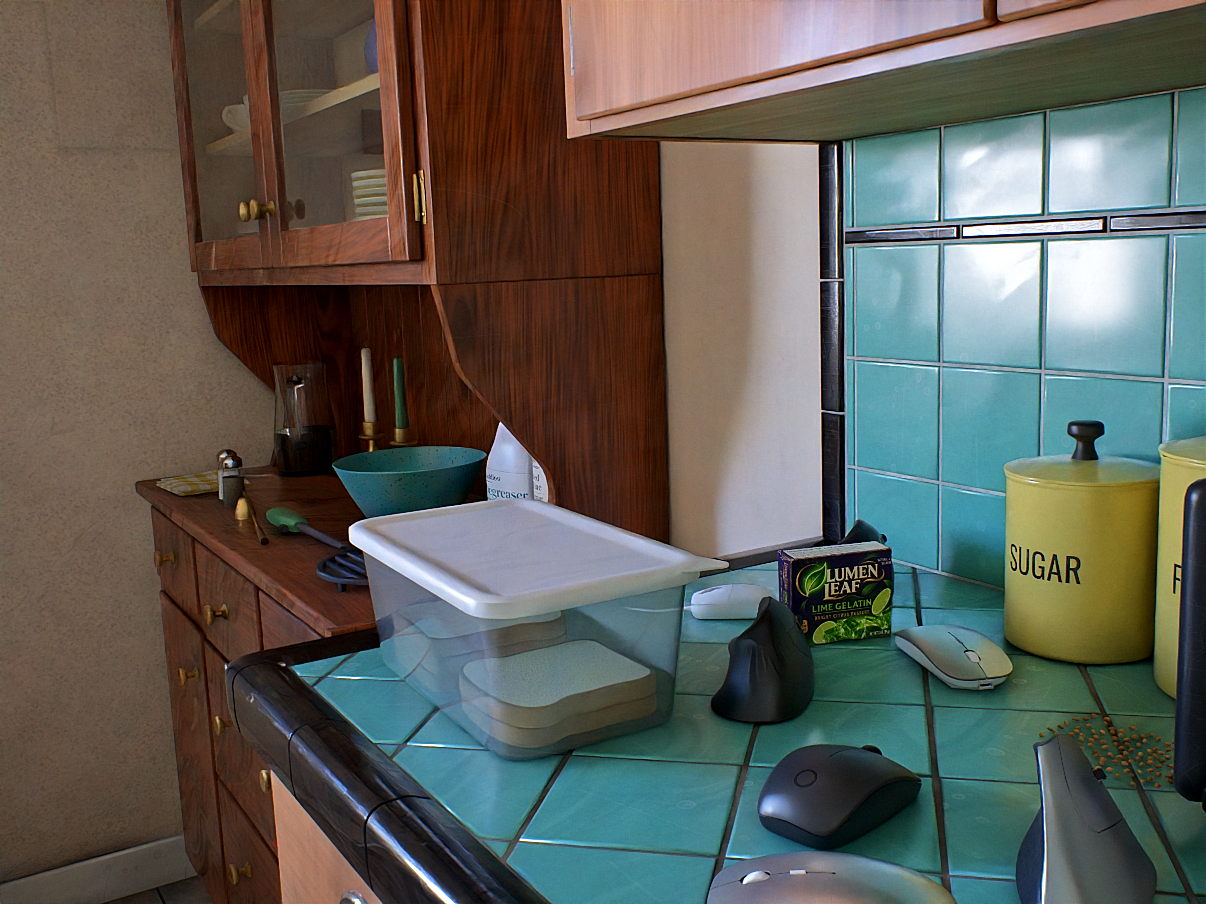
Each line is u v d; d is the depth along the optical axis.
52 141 2.130
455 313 1.300
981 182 1.008
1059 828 0.532
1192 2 0.539
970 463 1.055
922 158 1.061
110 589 2.270
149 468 2.283
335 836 0.711
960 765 0.696
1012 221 0.988
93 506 2.237
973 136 1.010
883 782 0.618
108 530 2.256
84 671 2.262
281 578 1.469
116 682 2.295
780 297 1.262
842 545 0.934
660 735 0.757
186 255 2.275
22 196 2.114
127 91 2.187
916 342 1.093
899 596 1.038
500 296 1.327
